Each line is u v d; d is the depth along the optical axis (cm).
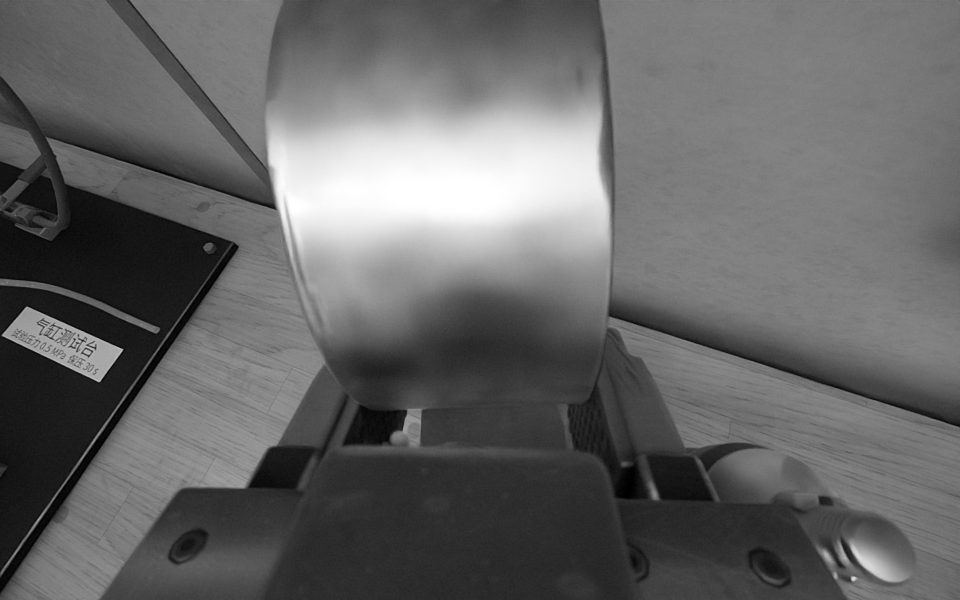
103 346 34.8
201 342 35.4
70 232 40.1
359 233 5.9
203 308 36.7
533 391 7.9
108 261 38.4
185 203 41.8
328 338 6.8
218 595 5.1
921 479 27.4
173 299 36.2
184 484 30.8
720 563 5.2
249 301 36.7
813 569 5.2
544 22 5.7
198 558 5.5
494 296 6.2
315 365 33.8
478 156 5.6
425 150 5.7
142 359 34.1
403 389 7.8
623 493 7.8
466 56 5.7
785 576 5.1
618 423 8.1
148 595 5.1
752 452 8.8
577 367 7.1
